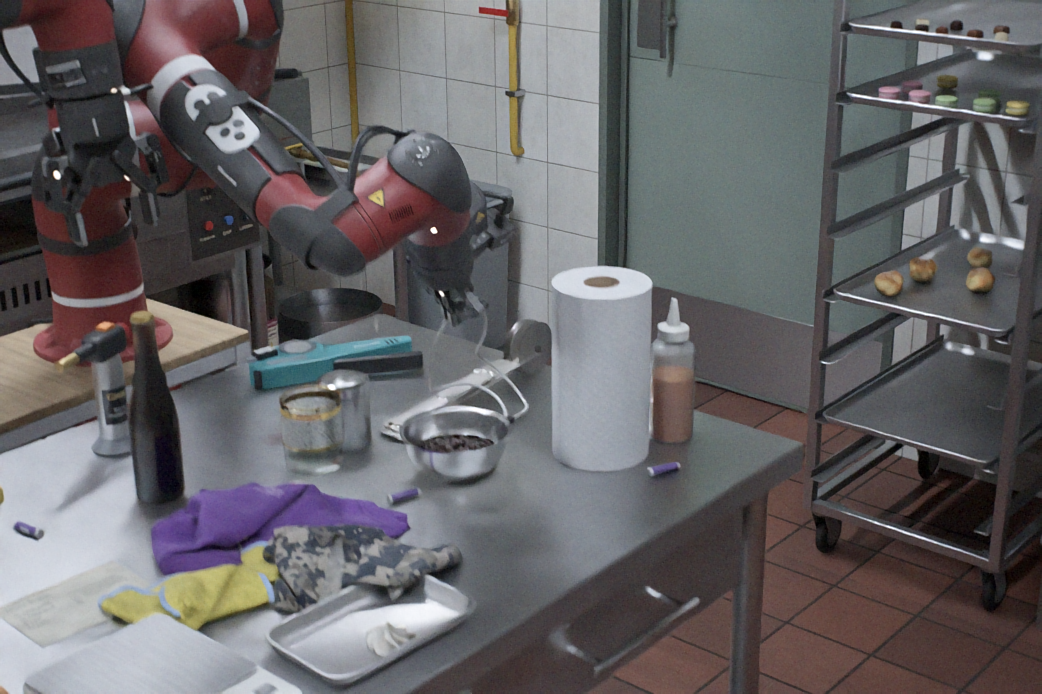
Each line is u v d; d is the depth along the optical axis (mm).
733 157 4234
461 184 1705
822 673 3129
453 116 4773
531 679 1699
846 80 3942
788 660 3174
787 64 4040
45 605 1661
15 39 2180
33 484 1936
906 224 3862
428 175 1672
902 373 3644
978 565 3261
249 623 1623
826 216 3259
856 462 4038
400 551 1704
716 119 4234
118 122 1718
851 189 4023
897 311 3206
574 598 1691
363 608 1647
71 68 1674
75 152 1718
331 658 1557
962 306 3249
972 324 3096
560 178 4561
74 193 1730
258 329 4101
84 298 2307
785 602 3387
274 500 1806
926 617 3323
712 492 1894
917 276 3377
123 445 2013
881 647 3215
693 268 4432
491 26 4567
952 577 3480
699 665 3161
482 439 1975
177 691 1459
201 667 1496
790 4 3984
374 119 5006
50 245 2273
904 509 3789
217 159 1717
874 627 3288
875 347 4110
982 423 3379
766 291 4289
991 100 3028
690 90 4263
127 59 1797
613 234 4535
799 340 4262
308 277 5079
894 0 3794
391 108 4941
